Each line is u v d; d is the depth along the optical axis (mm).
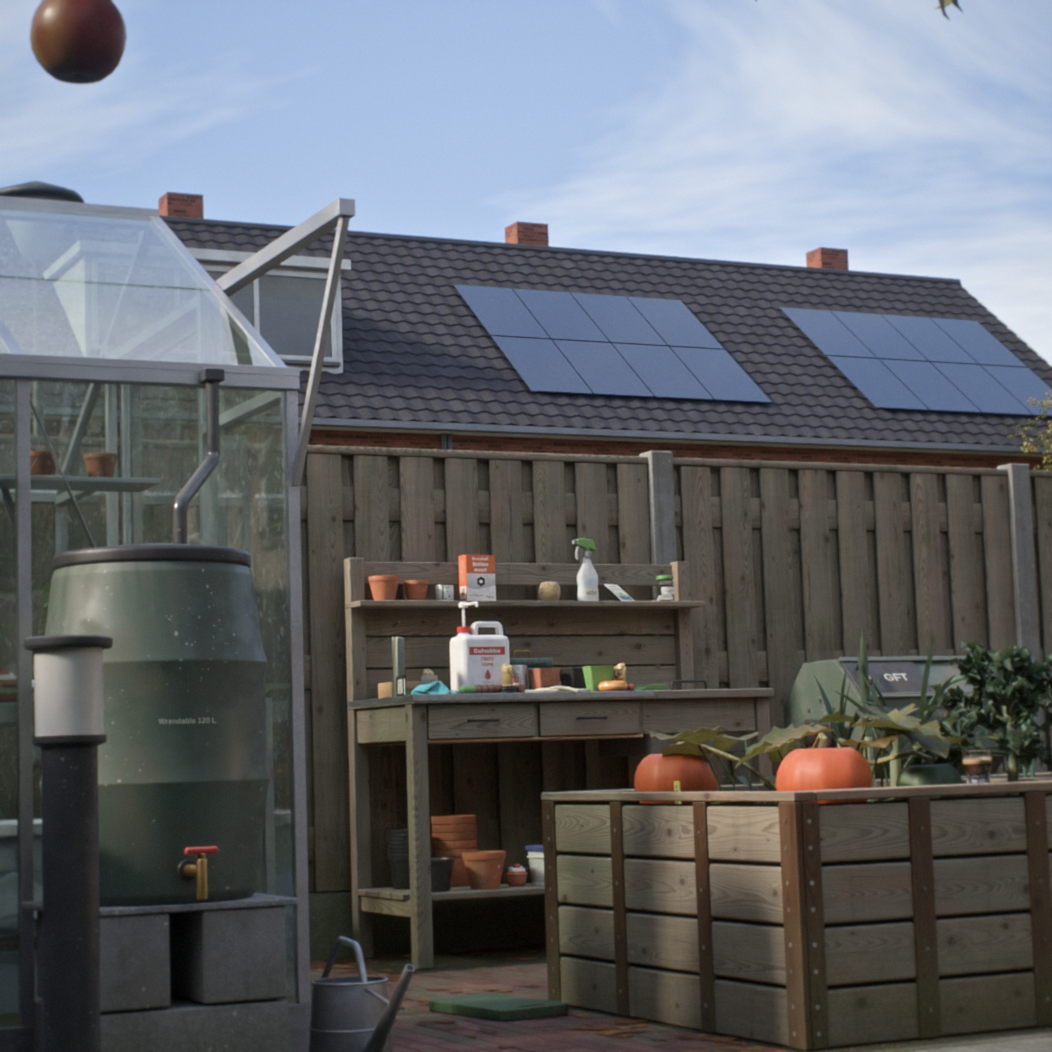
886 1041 5090
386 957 7789
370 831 7933
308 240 5384
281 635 7870
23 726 4985
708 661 8617
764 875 5166
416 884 7297
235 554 4723
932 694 8211
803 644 8852
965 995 5197
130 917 4493
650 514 8572
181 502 4967
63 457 7599
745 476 8784
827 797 5083
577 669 7901
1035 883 5311
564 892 6094
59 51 1638
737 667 8671
